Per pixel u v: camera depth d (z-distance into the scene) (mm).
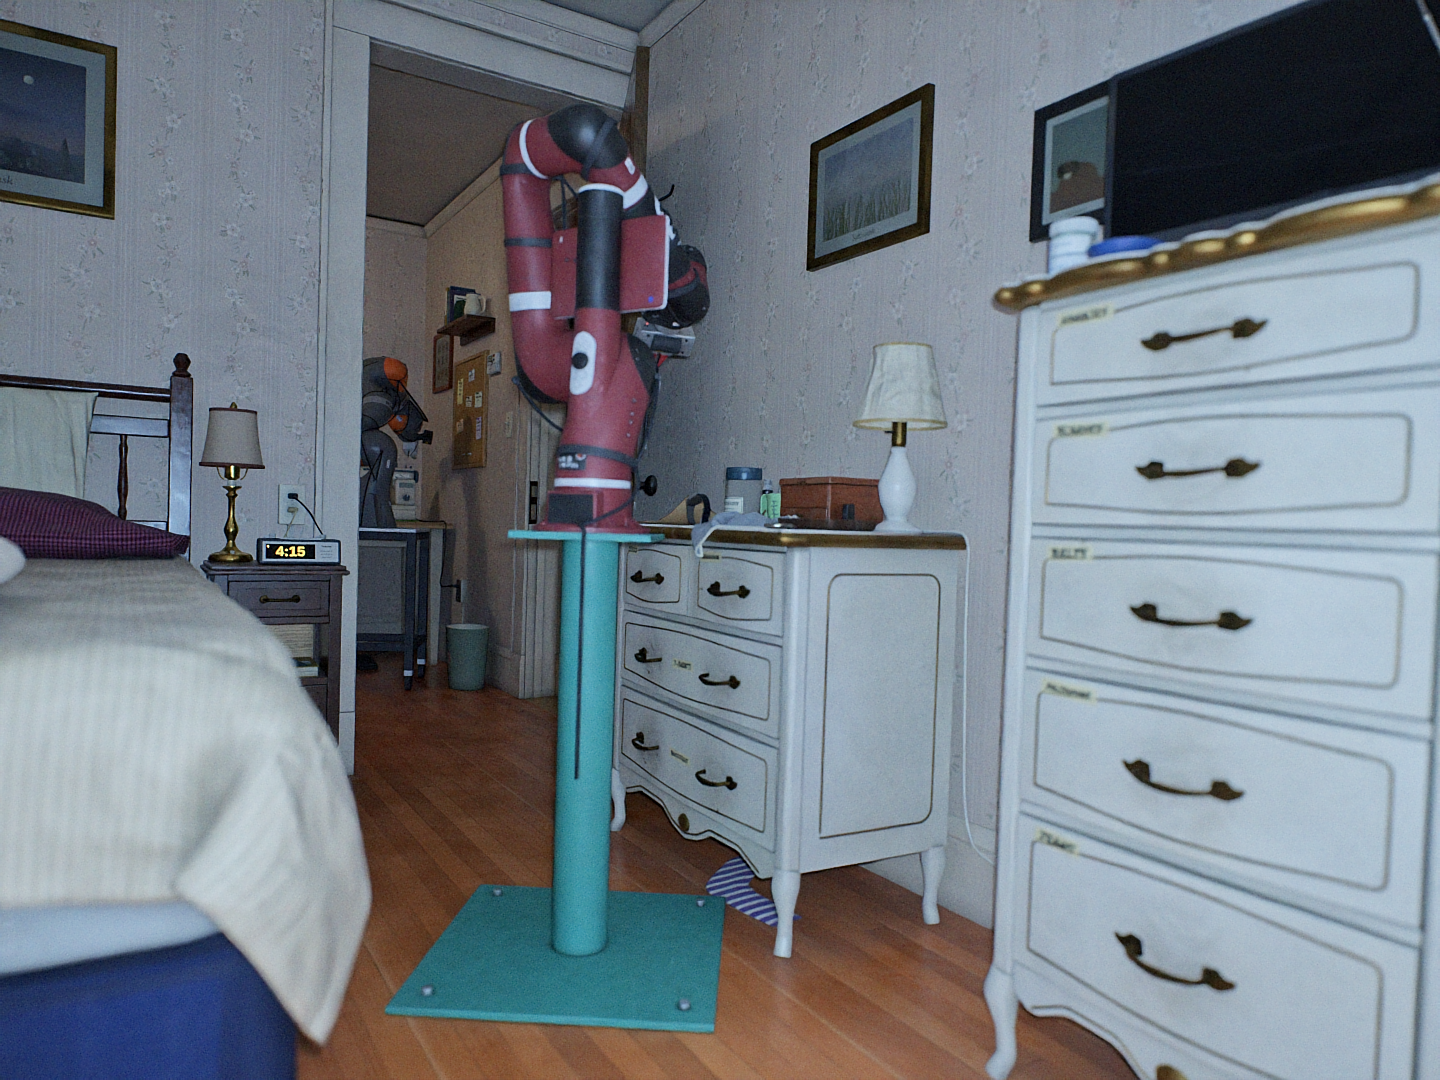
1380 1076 968
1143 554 1189
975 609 1980
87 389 2453
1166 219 1370
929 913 1927
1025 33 1890
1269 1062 1054
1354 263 995
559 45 3102
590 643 1690
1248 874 1075
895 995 1628
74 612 988
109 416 2486
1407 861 951
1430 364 942
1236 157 1292
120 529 1912
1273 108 1254
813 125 2469
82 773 740
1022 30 1897
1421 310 947
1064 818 1301
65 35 2432
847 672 1801
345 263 2806
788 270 2553
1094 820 1246
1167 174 1370
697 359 2950
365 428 4354
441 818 2493
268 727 811
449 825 2439
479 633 4301
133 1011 770
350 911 901
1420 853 942
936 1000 1615
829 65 2416
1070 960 1276
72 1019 748
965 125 2022
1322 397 1018
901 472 1904
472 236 4869
